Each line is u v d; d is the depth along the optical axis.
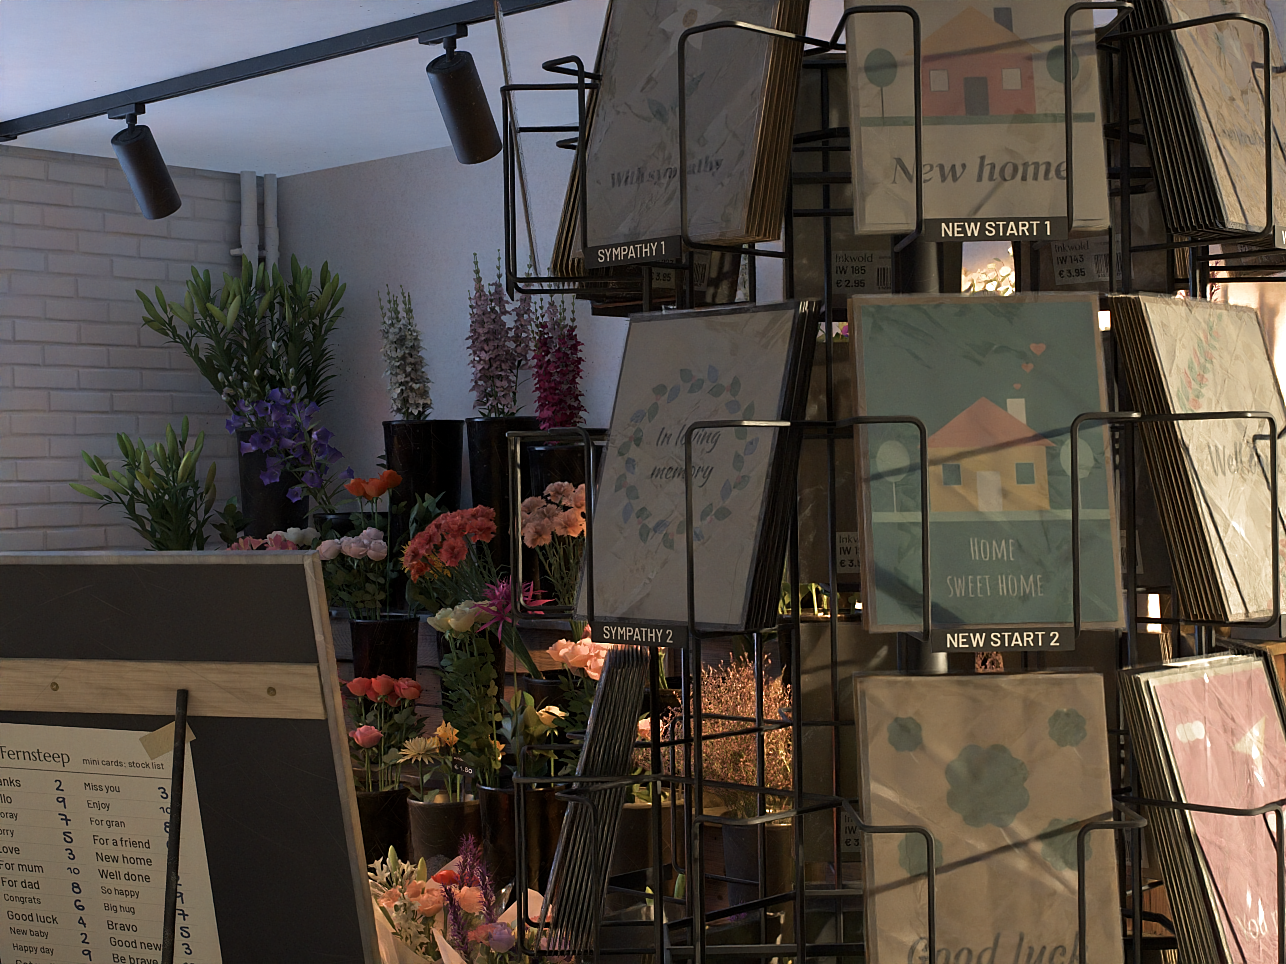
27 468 5.393
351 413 5.796
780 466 1.006
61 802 1.476
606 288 1.223
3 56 4.256
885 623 0.958
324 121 5.090
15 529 5.368
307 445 5.200
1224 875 1.010
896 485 0.977
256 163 5.740
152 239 5.698
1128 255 1.048
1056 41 0.993
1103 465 0.980
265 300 5.425
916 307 1.002
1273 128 1.050
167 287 5.733
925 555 0.945
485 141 3.960
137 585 1.400
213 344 5.847
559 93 4.774
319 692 1.368
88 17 3.916
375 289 5.715
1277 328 3.885
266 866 1.430
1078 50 0.992
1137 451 1.296
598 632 1.035
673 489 1.040
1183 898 1.005
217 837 1.438
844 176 1.185
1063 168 0.978
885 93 0.986
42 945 1.520
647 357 1.081
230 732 1.408
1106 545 0.969
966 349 0.996
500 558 5.041
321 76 4.525
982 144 0.980
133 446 5.353
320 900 1.423
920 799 0.989
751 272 1.327
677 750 3.552
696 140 1.022
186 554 1.378
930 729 0.997
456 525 4.234
